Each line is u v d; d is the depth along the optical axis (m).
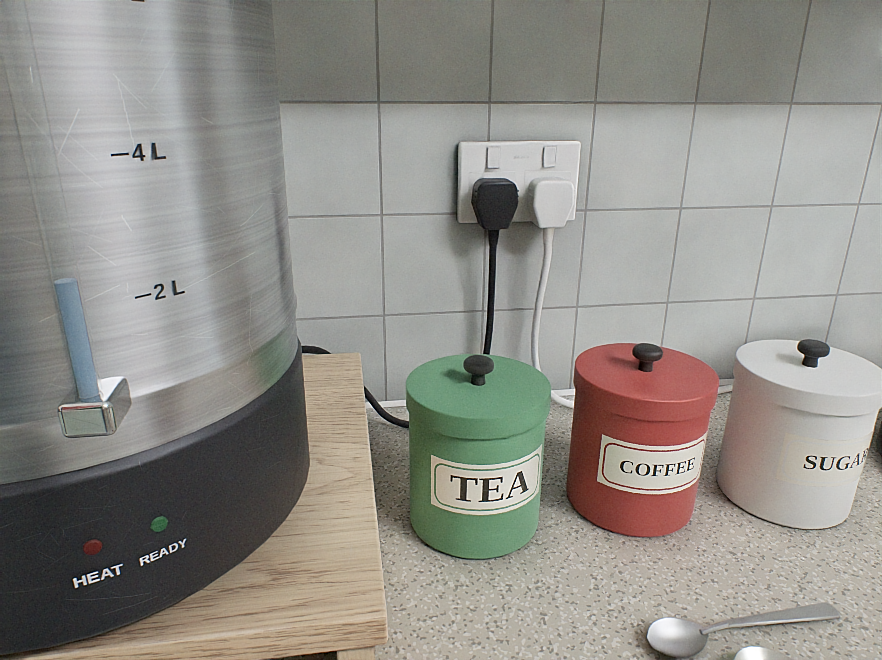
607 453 0.469
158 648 0.282
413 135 0.582
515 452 0.434
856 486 0.496
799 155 0.647
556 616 0.412
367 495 0.381
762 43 0.601
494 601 0.423
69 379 0.231
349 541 0.343
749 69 0.608
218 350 0.271
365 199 0.596
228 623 0.291
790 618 0.404
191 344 0.259
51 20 0.198
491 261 0.607
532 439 0.441
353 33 0.545
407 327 0.647
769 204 0.661
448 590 0.432
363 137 0.576
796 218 0.671
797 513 0.488
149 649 0.281
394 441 0.609
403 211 0.605
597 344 0.687
